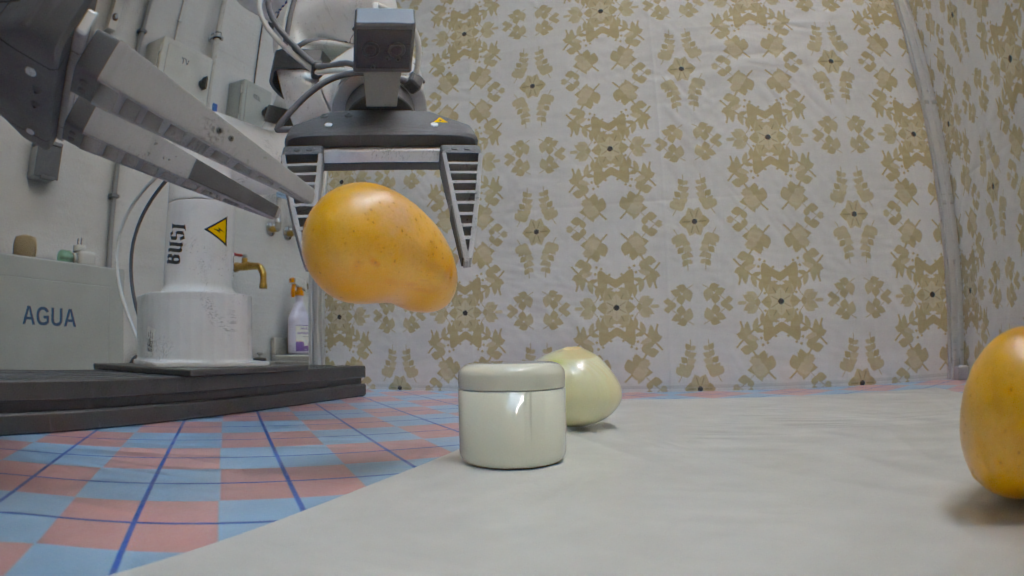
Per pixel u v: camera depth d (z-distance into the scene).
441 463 0.339
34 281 0.975
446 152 0.409
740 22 0.762
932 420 0.364
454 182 0.383
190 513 0.215
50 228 1.175
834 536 0.174
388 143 0.414
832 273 0.709
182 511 0.217
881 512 0.189
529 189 0.848
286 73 0.495
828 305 0.709
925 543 0.147
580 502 0.249
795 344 0.720
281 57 0.489
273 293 2.062
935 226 0.662
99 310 1.159
